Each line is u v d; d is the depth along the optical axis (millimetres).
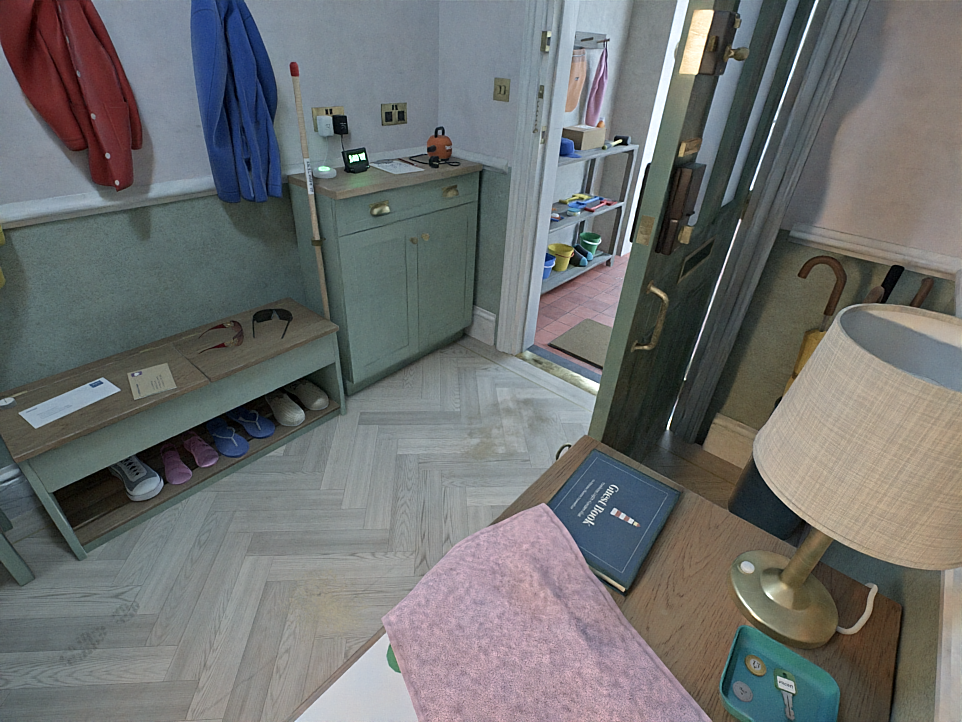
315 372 2150
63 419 1374
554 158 2177
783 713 539
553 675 557
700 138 979
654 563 693
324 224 1829
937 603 579
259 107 1595
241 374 1677
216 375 1585
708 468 1981
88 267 1525
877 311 517
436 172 2028
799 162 1472
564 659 572
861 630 626
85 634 1329
